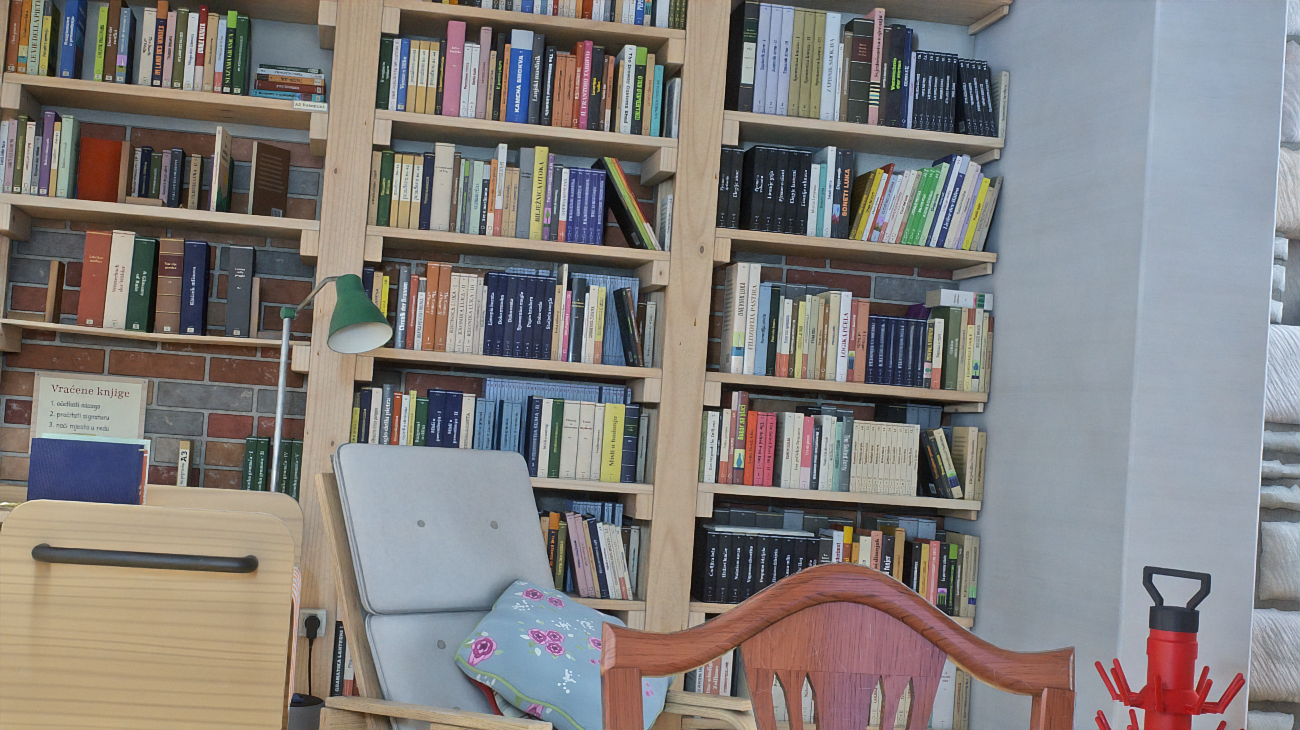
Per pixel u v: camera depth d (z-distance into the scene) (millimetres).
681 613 4727
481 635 3539
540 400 4692
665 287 5020
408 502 3718
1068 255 4500
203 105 4614
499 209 4691
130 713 2505
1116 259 4254
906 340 4866
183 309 4560
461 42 4684
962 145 4928
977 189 4909
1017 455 4698
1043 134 4695
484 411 4666
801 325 4813
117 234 4537
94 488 2527
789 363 4808
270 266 4890
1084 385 4362
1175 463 4136
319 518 4574
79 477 2524
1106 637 4159
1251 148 4188
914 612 1635
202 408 4850
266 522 2543
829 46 4850
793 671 1614
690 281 4754
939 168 4915
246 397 4869
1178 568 4130
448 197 4670
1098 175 4376
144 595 2512
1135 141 4208
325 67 4927
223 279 4869
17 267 4777
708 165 4770
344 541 3679
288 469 4724
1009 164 4889
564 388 4851
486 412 4667
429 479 3790
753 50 4815
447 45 4680
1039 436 4580
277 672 2541
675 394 4739
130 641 2508
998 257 4913
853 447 4829
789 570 4790
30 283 4786
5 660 2479
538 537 3992
